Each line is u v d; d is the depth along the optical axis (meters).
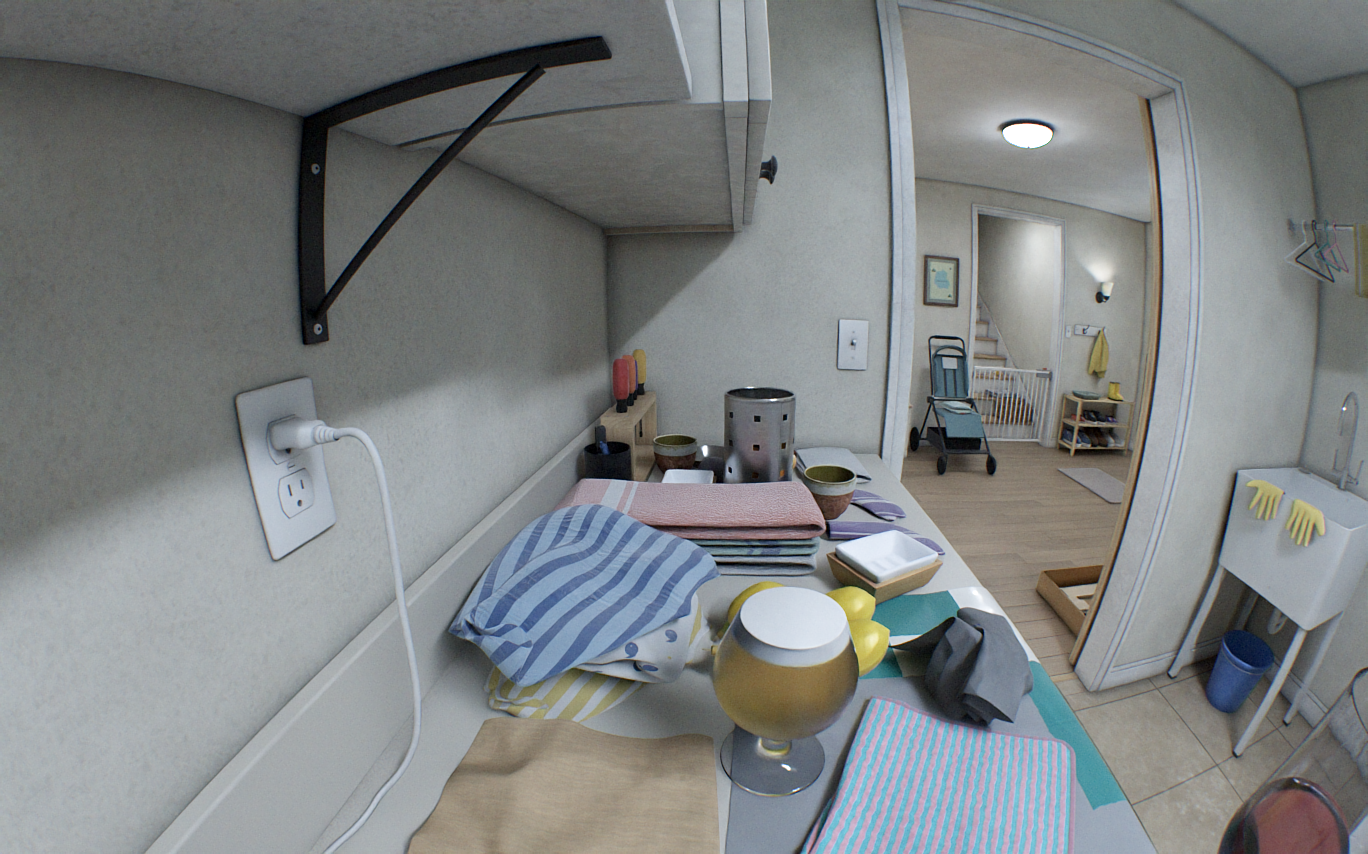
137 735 0.126
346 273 0.284
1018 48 0.900
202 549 0.205
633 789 0.307
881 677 0.430
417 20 0.176
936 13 0.853
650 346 1.162
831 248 1.054
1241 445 0.971
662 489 0.719
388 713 0.343
